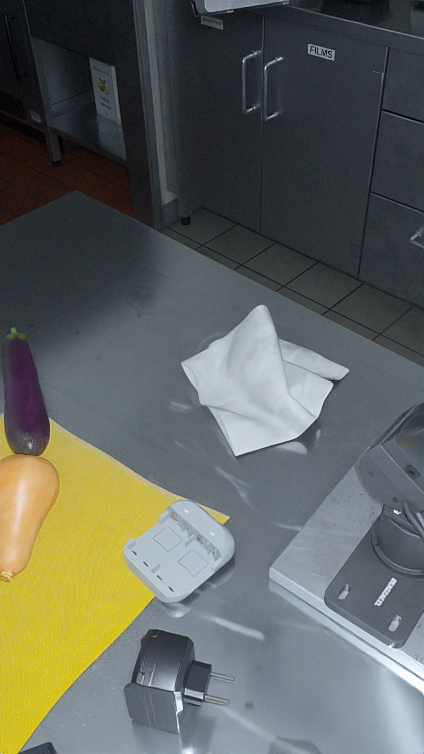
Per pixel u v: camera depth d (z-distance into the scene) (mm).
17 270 1049
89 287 1013
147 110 2468
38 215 1163
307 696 586
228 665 607
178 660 529
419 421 540
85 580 669
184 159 2571
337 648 615
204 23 2180
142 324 948
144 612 645
